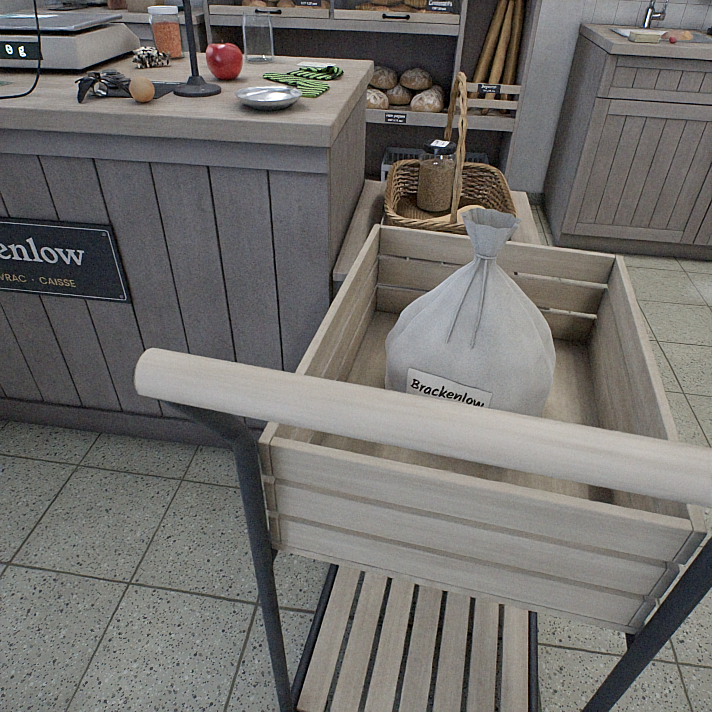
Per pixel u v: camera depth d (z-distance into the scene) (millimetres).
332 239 1149
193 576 1233
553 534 498
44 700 1021
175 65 1318
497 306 653
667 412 568
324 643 1018
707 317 2156
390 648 1013
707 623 1169
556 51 2589
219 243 1164
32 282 1279
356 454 512
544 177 2958
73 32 1213
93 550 1278
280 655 762
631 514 464
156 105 999
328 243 1120
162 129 961
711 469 258
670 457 263
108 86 1112
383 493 522
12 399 1555
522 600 573
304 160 1001
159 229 1156
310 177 1039
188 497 1407
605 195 2381
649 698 1048
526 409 693
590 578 523
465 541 536
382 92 2577
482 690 958
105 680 1053
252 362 1348
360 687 958
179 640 1119
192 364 310
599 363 844
